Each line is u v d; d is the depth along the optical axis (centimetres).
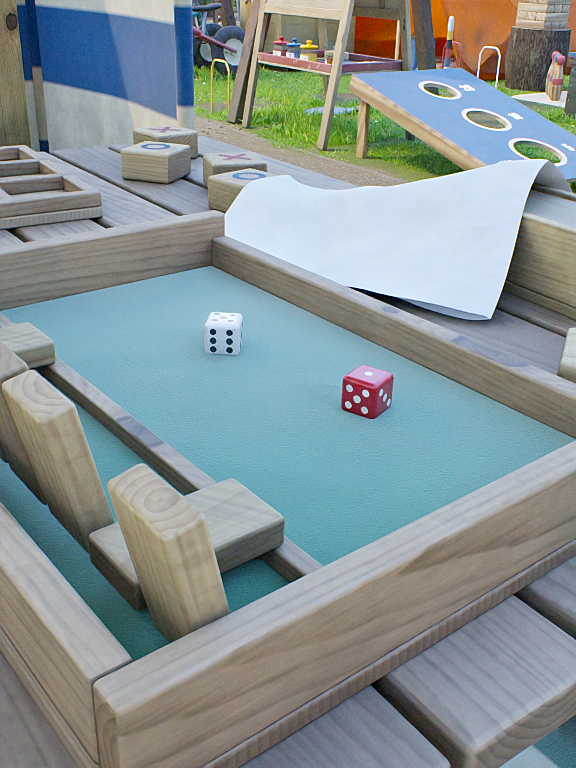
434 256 53.2
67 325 45.5
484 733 23.2
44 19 208.5
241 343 43.2
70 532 27.5
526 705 24.1
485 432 36.3
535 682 24.9
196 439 35.1
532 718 24.1
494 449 35.0
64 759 22.1
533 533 27.5
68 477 25.2
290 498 31.4
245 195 66.0
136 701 18.6
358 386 36.7
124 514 21.0
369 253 56.4
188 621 20.9
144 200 73.0
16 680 24.4
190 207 71.4
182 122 165.3
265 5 349.0
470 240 53.1
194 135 87.4
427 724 24.1
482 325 49.6
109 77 195.2
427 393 39.4
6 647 24.6
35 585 21.8
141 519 20.0
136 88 185.3
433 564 24.2
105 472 32.7
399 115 292.3
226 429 35.9
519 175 54.8
